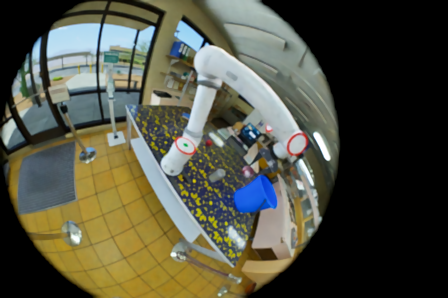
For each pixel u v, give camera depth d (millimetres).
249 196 424
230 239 313
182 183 520
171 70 1475
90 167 1062
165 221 959
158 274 415
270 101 130
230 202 511
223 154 912
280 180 1245
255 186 417
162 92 1713
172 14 540
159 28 737
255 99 158
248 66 1771
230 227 373
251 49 929
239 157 1017
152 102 1711
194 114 409
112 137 1592
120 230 706
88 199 779
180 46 940
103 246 486
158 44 945
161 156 612
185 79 1551
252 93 154
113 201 913
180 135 867
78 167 966
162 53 1109
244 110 4466
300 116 1225
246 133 1151
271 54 612
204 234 342
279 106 120
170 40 952
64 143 1051
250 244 770
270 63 872
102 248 462
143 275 367
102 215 739
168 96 1607
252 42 712
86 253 317
